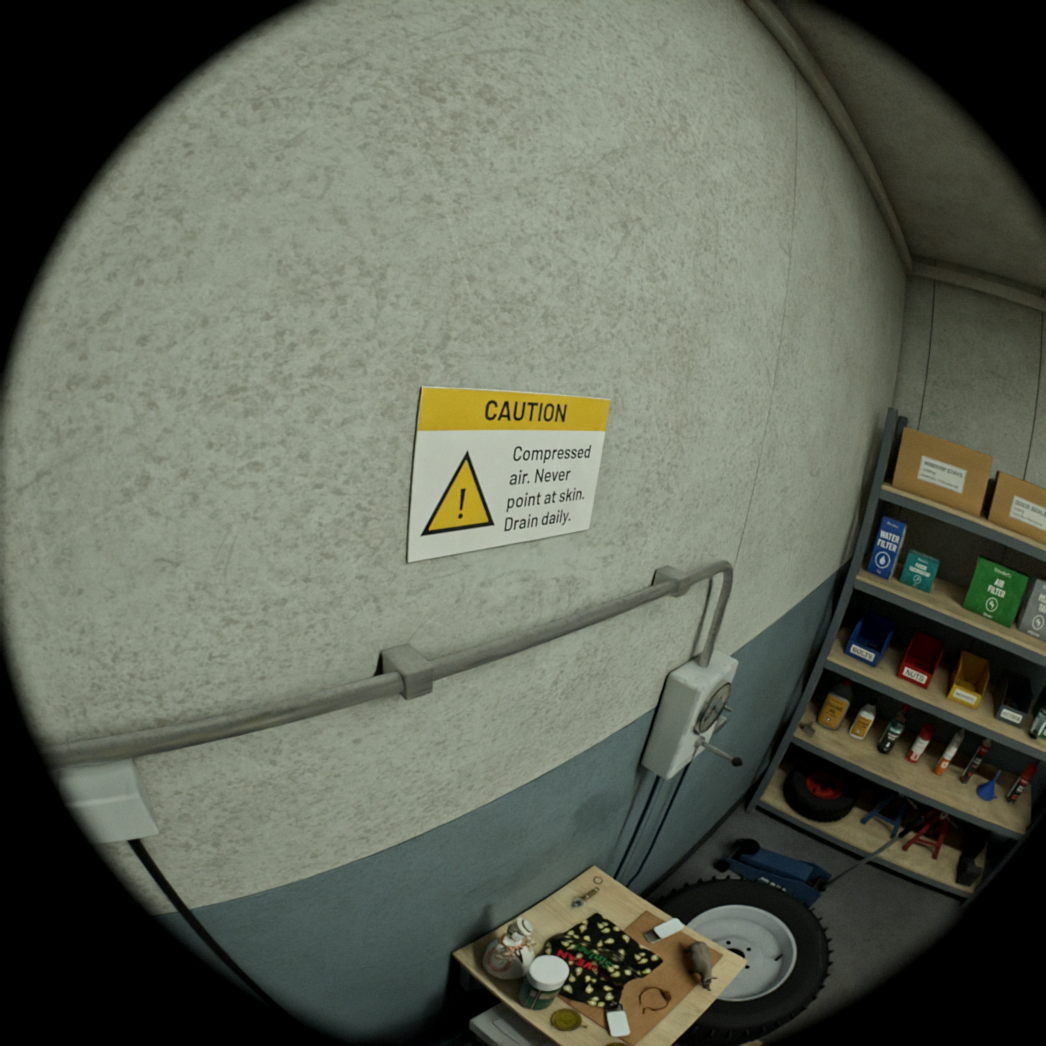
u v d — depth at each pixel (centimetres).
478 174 34.1
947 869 133.6
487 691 53.4
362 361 33.5
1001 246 111.5
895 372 178.6
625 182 44.9
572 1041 50.7
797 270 79.6
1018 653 119.6
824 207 84.0
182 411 25.2
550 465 49.6
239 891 34.6
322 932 44.5
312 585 35.7
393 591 41.3
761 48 54.1
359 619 39.5
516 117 34.0
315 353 30.8
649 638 76.0
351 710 41.2
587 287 46.2
